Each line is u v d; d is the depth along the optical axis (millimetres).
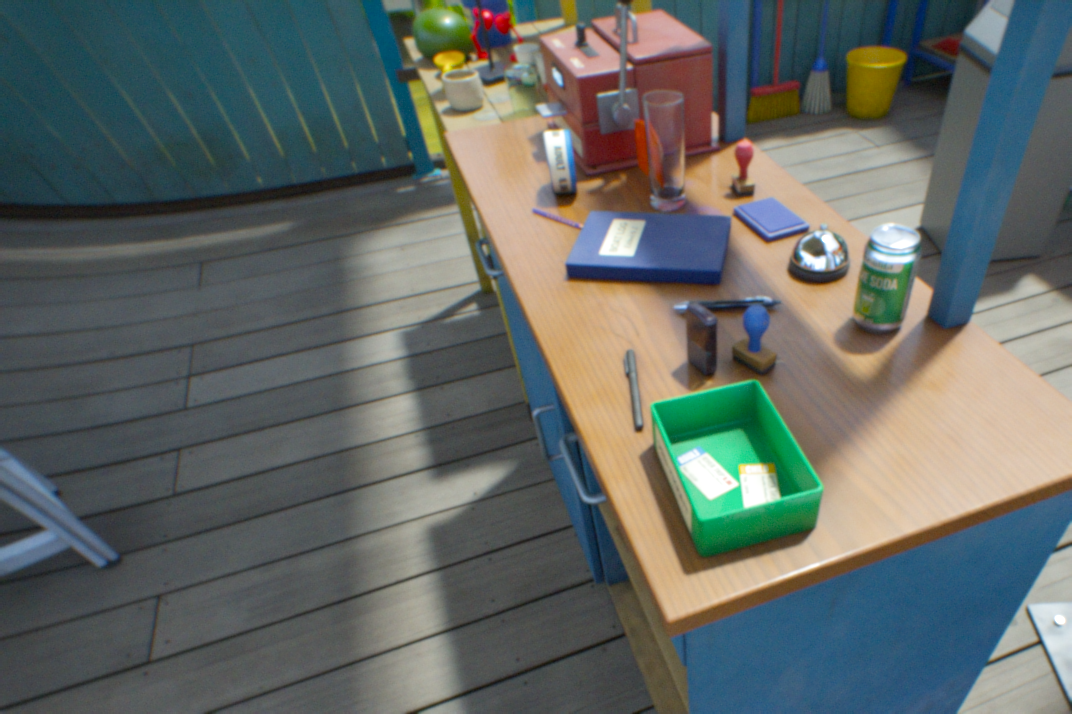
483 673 1498
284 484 1907
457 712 1441
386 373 2235
